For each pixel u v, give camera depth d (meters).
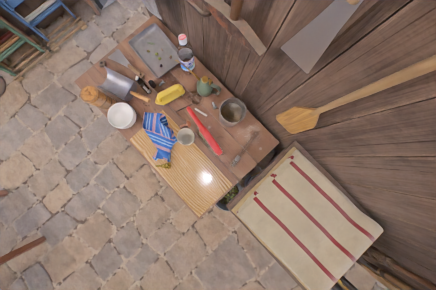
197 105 0.789
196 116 0.711
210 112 0.786
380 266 0.976
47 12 1.519
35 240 1.456
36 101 1.654
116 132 1.630
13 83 1.671
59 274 1.506
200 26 0.601
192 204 0.743
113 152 1.609
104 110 0.765
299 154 0.631
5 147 1.612
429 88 0.244
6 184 1.579
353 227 0.596
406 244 0.592
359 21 0.250
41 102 1.652
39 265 1.514
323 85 0.380
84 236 1.536
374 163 0.432
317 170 0.625
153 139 0.754
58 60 1.693
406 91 0.268
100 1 1.748
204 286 1.498
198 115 0.784
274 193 0.615
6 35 1.512
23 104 1.654
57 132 1.627
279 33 0.371
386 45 0.246
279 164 0.637
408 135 0.315
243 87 0.684
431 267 0.575
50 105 1.649
